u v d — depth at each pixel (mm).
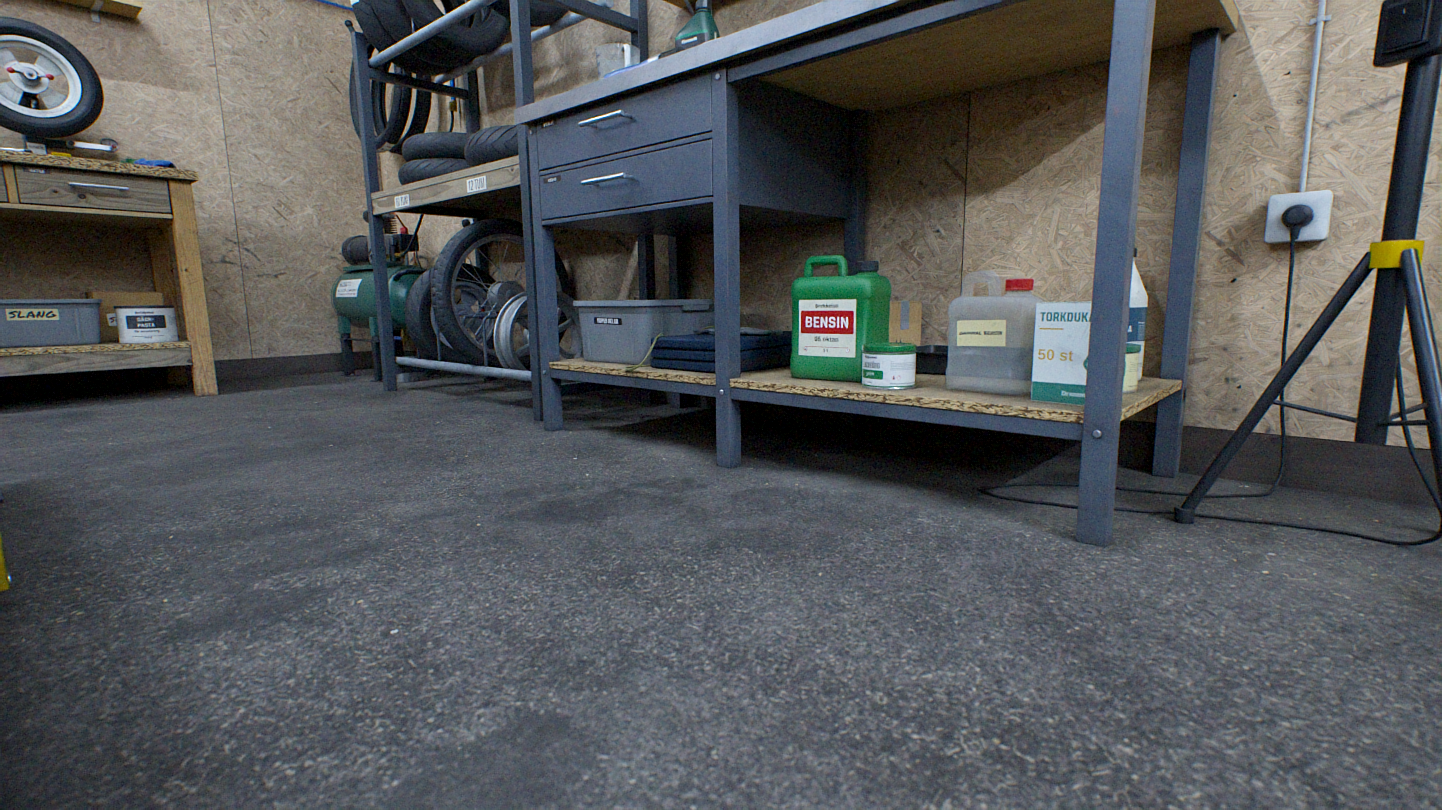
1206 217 1372
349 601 886
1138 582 913
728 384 1504
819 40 1260
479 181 2232
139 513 1275
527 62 2014
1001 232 1635
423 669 721
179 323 3172
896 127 1780
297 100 3509
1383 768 562
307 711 652
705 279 2291
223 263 3345
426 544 1087
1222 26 1278
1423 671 702
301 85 3516
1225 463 1096
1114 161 967
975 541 1067
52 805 541
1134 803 523
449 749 593
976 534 1097
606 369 1789
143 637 804
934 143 1718
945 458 1602
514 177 2098
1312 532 1094
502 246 3097
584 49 2561
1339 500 1256
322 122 3598
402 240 3165
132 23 3041
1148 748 585
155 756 594
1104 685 677
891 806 520
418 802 532
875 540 1076
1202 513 1190
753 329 1758
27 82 2635
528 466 1579
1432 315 1187
